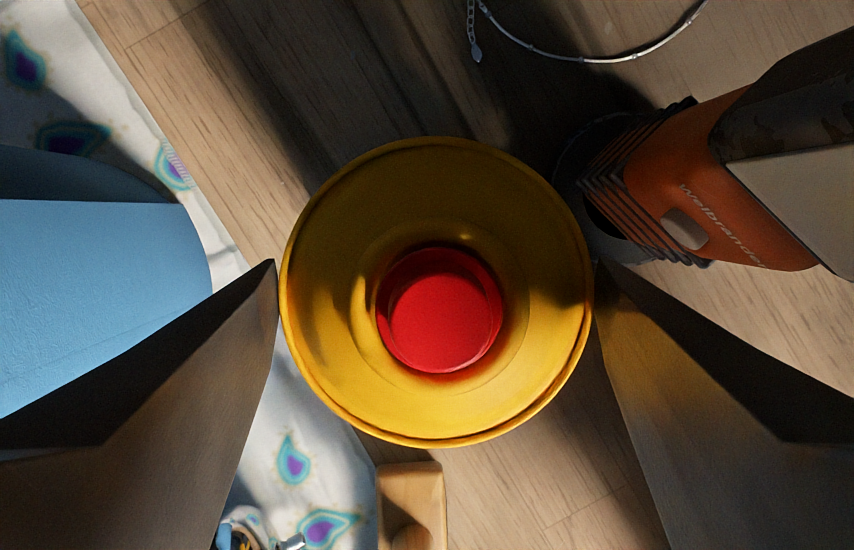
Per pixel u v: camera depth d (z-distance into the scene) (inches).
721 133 5.20
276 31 10.63
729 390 3.23
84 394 3.27
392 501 10.79
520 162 4.85
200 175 10.87
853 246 4.75
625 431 11.46
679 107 7.65
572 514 11.62
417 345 3.85
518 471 11.52
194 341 3.74
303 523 11.55
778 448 2.89
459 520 11.61
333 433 11.37
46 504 2.62
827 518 2.66
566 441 11.47
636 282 4.42
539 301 4.64
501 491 11.56
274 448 11.38
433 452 11.47
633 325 4.19
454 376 4.44
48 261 6.63
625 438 11.48
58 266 6.76
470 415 4.85
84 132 10.74
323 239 4.72
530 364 4.75
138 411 3.15
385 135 10.83
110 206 8.34
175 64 10.67
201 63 10.67
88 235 7.52
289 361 11.20
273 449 11.38
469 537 11.65
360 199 4.68
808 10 10.71
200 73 10.69
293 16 10.61
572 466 11.52
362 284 4.34
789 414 3.05
